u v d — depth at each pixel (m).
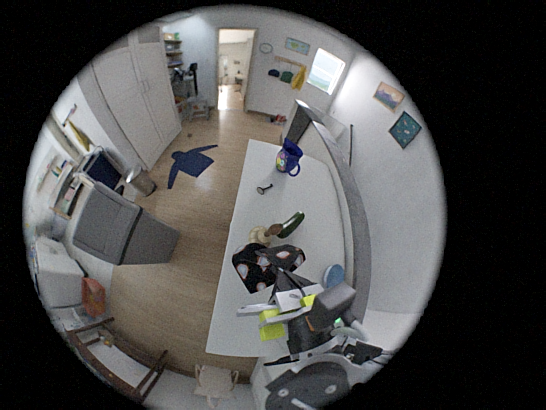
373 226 0.748
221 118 1.940
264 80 1.321
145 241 0.580
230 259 0.338
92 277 0.701
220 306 0.283
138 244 0.520
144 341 0.564
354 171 1.083
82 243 0.226
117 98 0.362
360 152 0.912
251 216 0.393
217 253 1.035
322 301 0.065
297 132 1.034
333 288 0.074
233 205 1.219
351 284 0.285
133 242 0.478
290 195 0.437
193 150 1.495
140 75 0.376
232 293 0.301
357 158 0.992
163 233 0.768
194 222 1.123
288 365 0.290
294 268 0.334
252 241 0.349
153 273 0.902
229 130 1.752
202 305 0.847
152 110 0.884
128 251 0.445
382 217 0.629
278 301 0.124
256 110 2.065
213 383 0.311
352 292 0.058
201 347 0.661
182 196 1.218
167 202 1.180
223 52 2.063
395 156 0.355
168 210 1.147
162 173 1.322
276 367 0.350
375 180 0.726
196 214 1.155
